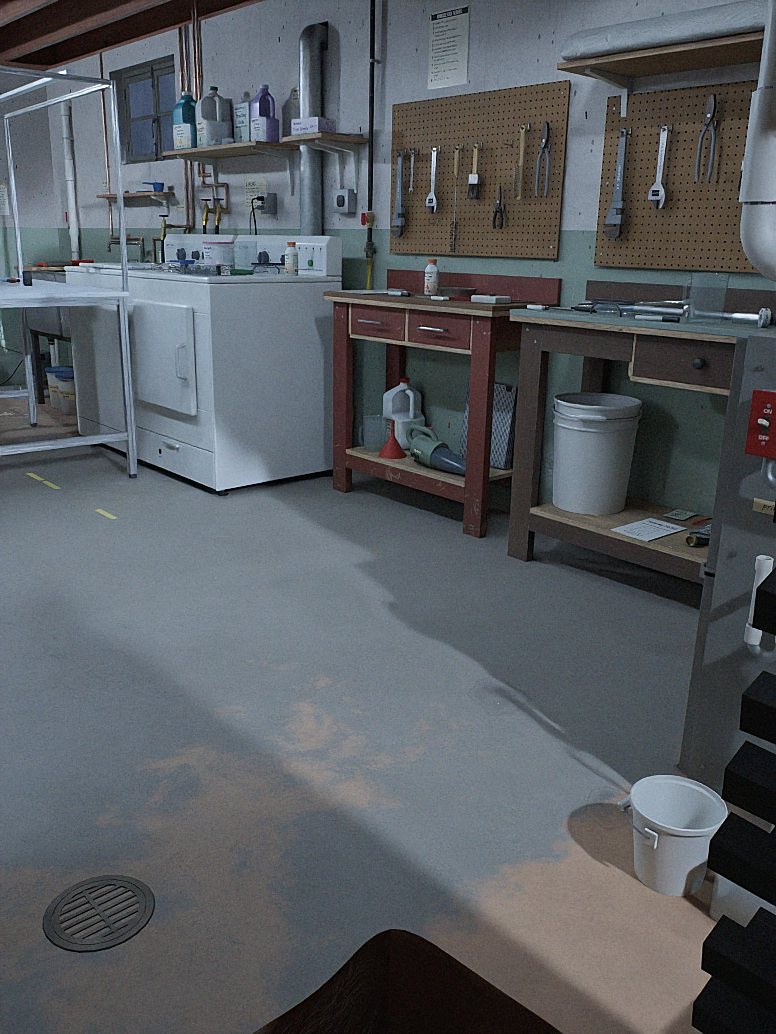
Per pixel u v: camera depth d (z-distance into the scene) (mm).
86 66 5670
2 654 2325
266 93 4176
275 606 2674
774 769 73
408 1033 888
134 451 4027
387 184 3839
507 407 3496
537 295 3327
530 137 3217
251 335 3685
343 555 3123
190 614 2602
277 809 1718
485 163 3392
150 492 3841
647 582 2935
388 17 3653
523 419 2987
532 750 1940
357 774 1837
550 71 3128
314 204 4117
